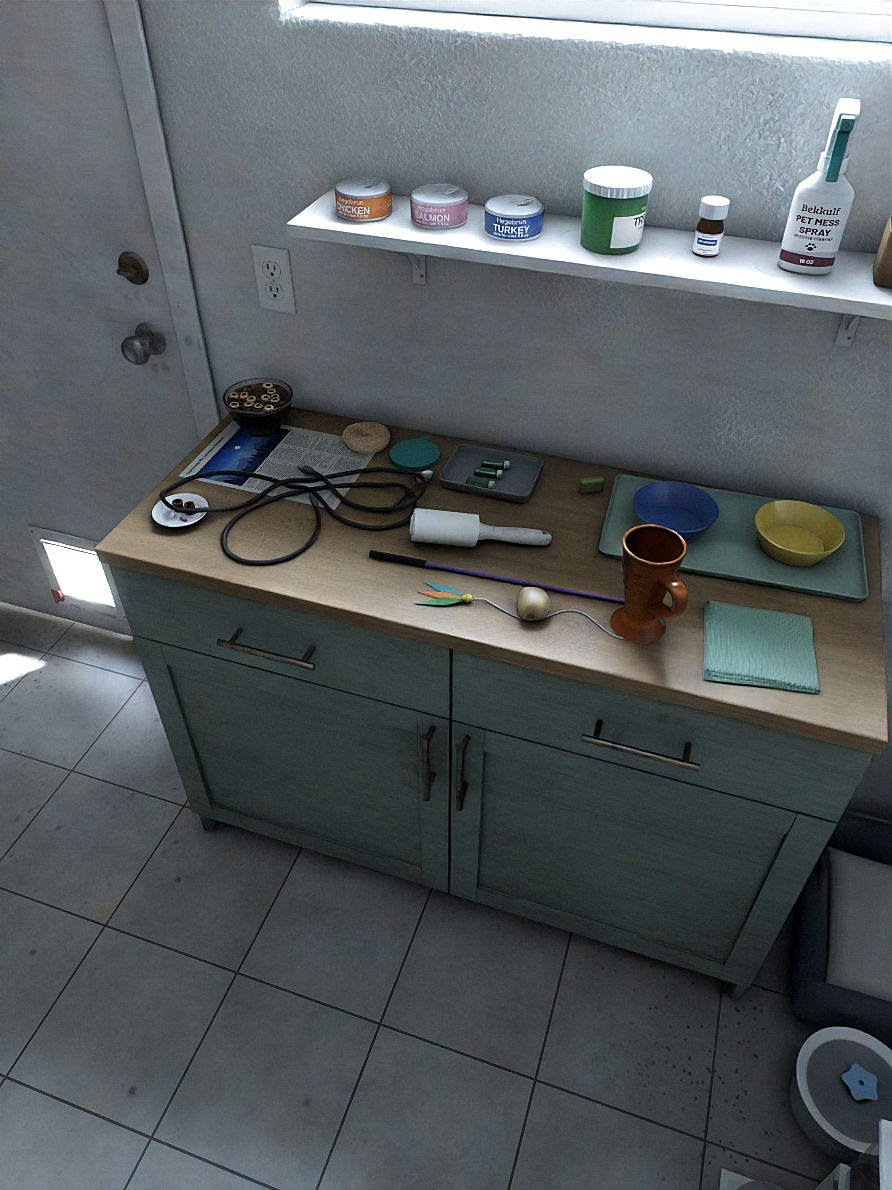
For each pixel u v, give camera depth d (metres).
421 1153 1.518
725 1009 1.700
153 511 1.433
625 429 1.511
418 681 1.367
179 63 1.353
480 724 1.386
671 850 1.451
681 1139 1.536
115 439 1.935
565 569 1.357
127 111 1.433
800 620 1.254
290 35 1.274
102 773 2.097
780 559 1.359
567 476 1.541
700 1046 1.649
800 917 1.769
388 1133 1.540
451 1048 1.644
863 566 1.346
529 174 1.292
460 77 1.237
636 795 1.387
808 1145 1.530
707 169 1.212
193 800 1.868
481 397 1.563
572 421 1.534
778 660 1.209
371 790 1.630
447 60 1.229
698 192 1.234
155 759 2.128
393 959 1.768
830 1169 1.503
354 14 1.253
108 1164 1.503
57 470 2.065
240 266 1.549
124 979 1.736
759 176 1.197
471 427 1.610
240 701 1.579
